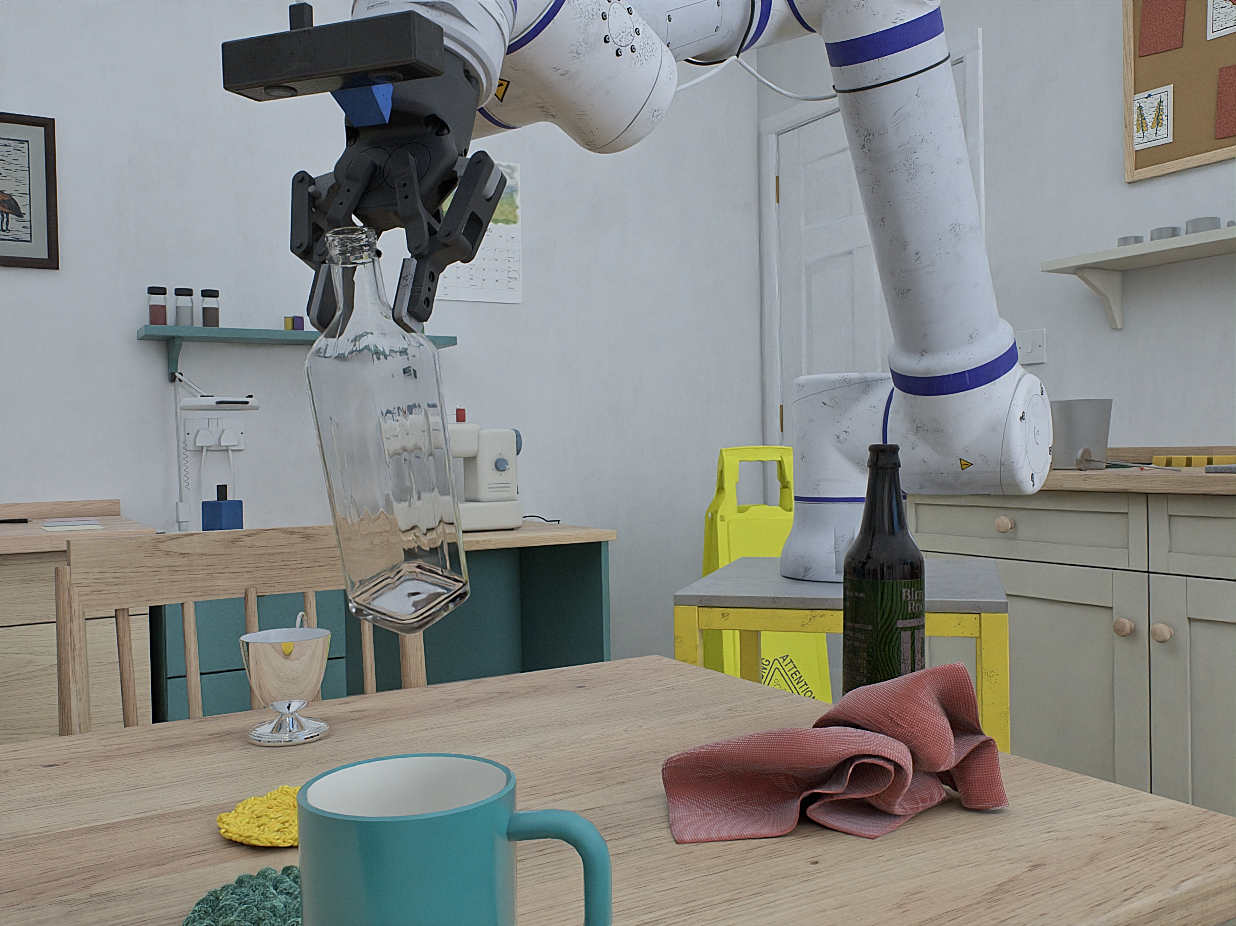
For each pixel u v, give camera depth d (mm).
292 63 580
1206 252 2336
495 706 949
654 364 3524
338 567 1291
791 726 862
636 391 3489
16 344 2592
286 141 2916
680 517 3579
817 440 1499
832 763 627
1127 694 1998
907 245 1286
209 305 2817
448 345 3028
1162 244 2299
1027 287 2810
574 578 2953
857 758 636
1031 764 749
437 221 642
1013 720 2229
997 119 2878
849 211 3380
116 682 2194
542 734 853
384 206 631
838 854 592
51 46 2627
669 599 3558
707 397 3633
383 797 454
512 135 3260
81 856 611
